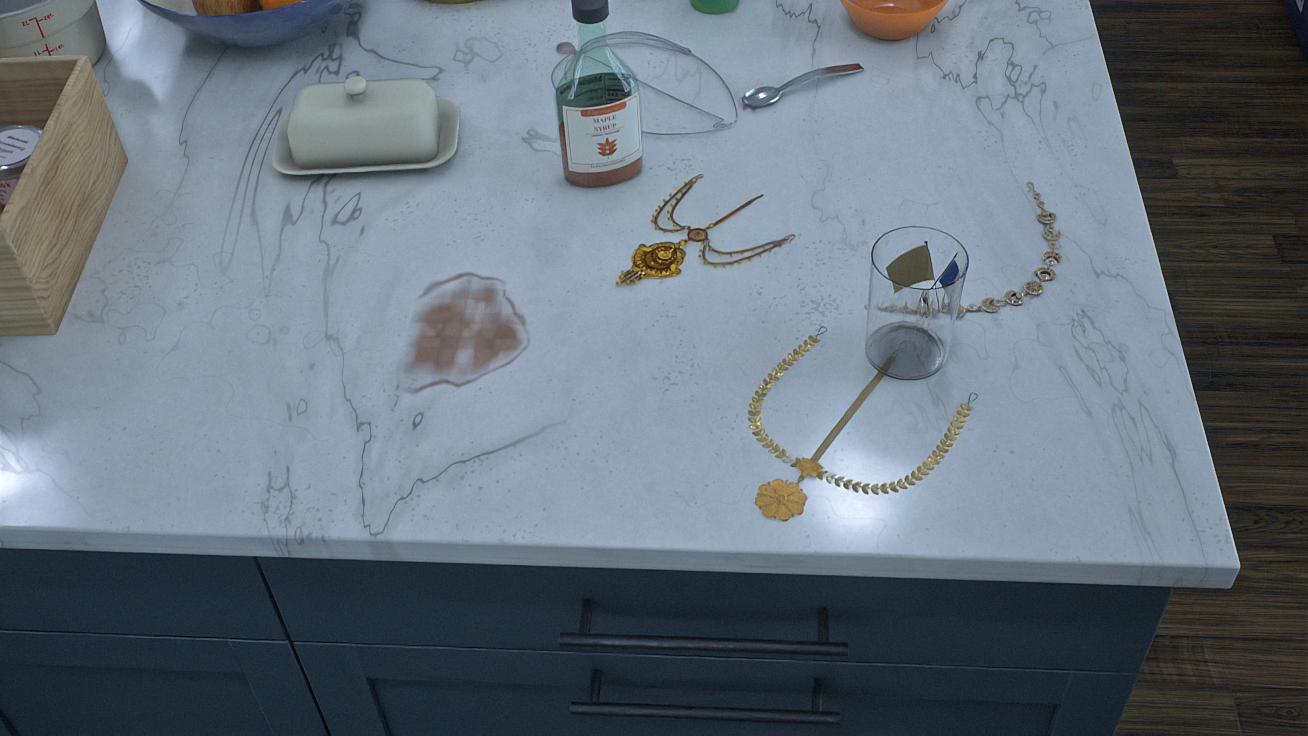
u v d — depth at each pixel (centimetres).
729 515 110.4
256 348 125.3
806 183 138.5
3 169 130.5
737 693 129.8
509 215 136.7
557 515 111.0
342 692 132.9
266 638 126.7
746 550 108.1
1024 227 132.7
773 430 116.3
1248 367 243.0
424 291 129.6
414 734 139.7
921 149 141.5
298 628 125.1
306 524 111.3
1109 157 139.5
